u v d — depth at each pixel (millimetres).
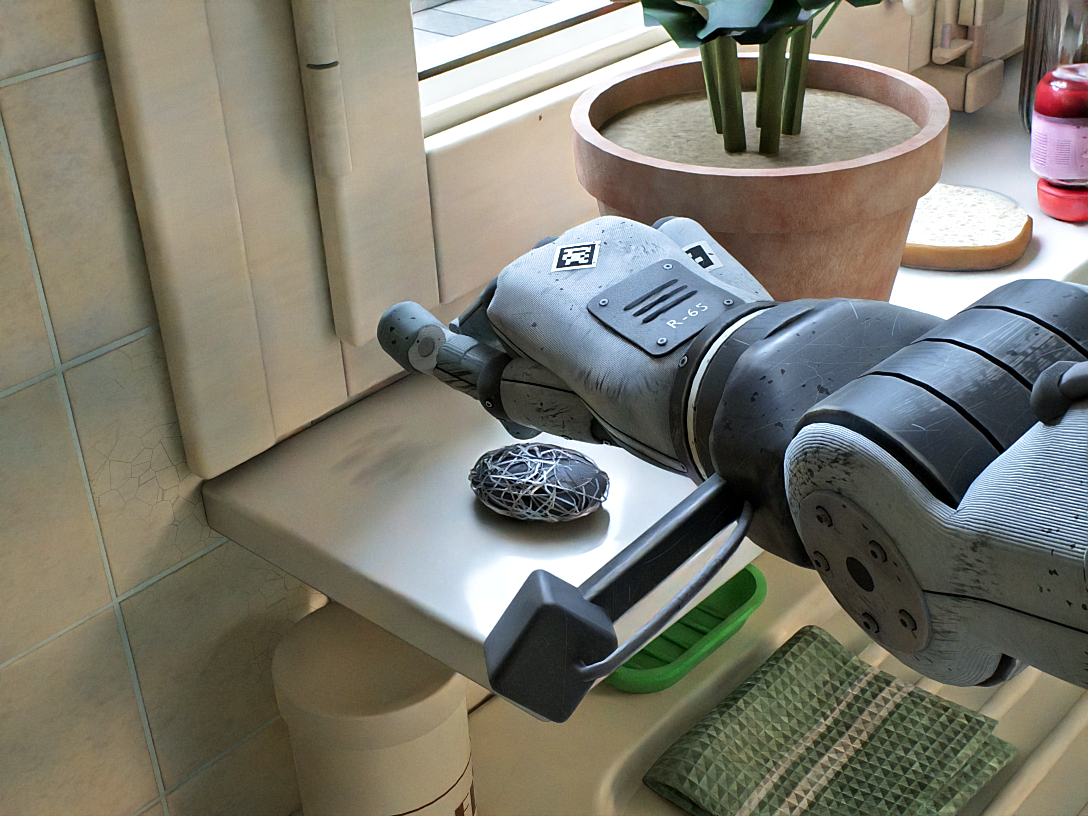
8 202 528
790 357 377
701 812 757
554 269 471
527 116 677
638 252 469
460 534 588
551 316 458
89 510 596
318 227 627
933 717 795
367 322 640
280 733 721
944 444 304
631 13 760
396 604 558
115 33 524
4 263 534
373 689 623
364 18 587
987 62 953
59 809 632
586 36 735
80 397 576
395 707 612
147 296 585
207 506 632
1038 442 279
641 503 601
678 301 442
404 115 619
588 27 739
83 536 597
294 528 597
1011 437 305
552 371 458
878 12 878
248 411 621
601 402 439
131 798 661
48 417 568
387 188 625
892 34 897
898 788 751
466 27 5175
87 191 551
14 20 509
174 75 544
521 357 473
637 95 654
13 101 518
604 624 346
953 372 317
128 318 582
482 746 800
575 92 698
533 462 597
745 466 367
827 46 847
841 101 644
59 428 573
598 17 747
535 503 580
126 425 597
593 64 727
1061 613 273
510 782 775
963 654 314
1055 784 774
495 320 477
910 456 304
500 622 357
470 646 535
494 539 584
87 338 570
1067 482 268
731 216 550
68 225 549
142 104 538
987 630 300
